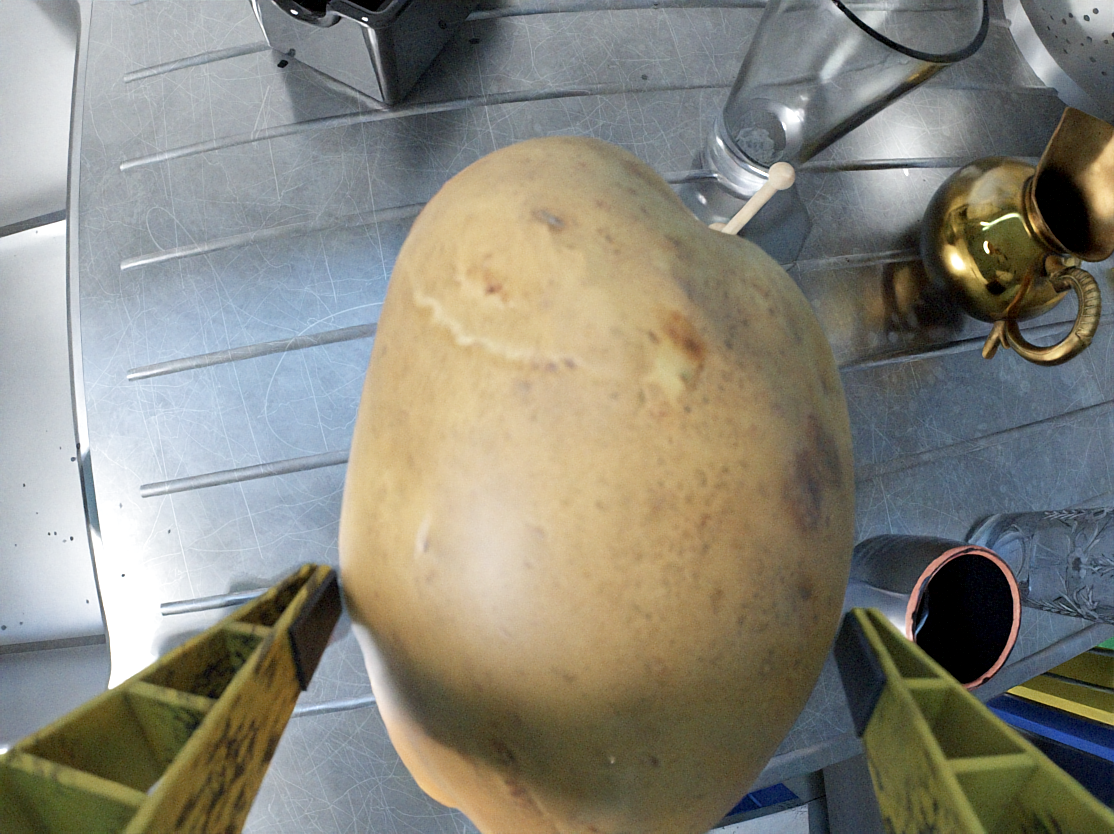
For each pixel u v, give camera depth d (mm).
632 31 411
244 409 350
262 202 365
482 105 390
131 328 346
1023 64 463
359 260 369
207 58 367
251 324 356
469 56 393
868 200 420
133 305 347
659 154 402
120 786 54
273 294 360
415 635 78
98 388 339
